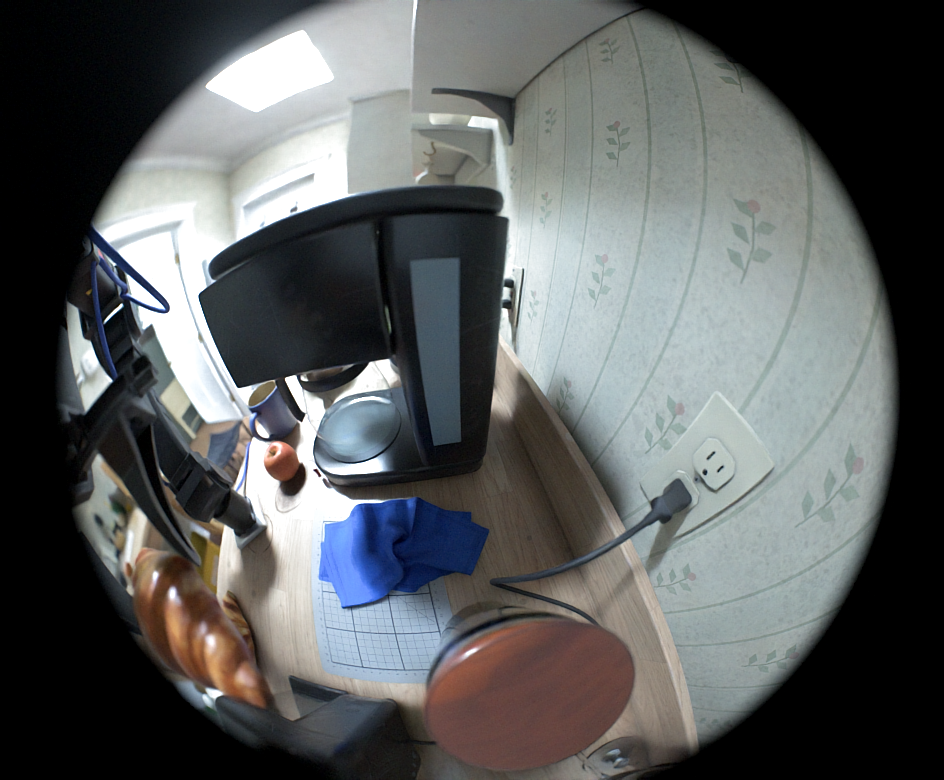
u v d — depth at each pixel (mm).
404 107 321
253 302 86
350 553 178
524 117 149
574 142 114
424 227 99
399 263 110
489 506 261
